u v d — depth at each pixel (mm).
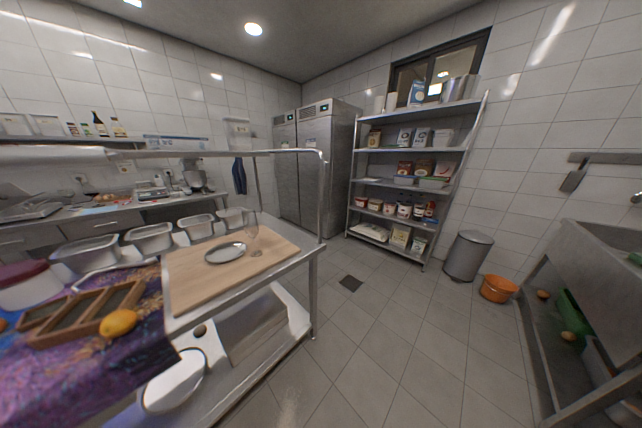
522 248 1523
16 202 1045
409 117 1725
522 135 1338
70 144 1459
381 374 989
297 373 997
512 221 1524
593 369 782
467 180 1681
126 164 1744
